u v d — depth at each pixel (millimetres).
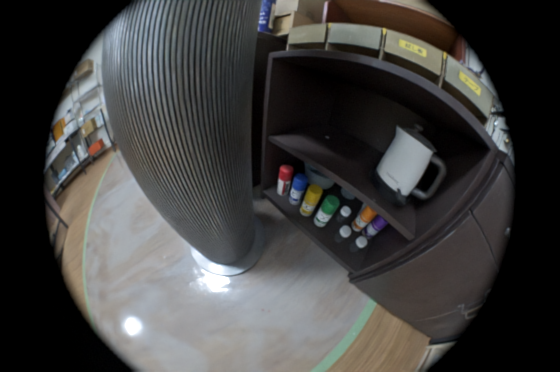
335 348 183
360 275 340
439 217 125
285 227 550
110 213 360
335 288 367
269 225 549
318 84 422
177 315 209
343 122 592
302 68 327
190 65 62
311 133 494
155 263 317
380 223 387
